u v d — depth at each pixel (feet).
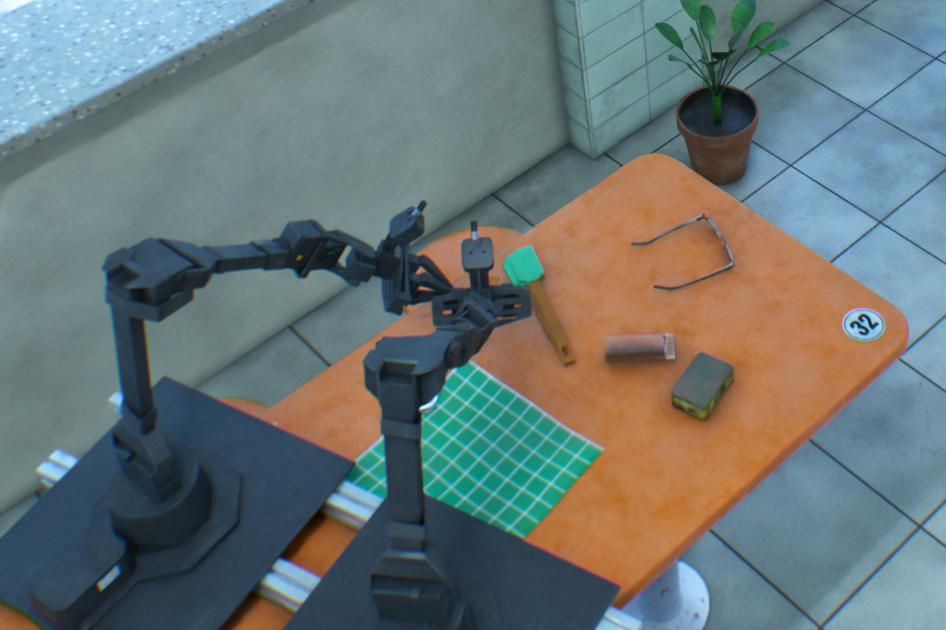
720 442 7.617
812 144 13.029
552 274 8.586
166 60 9.559
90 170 9.818
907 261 11.888
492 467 7.565
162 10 9.975
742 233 8.771
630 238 8.783
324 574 7.152
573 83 12.634
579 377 7.988
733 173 12.599
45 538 7.227
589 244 8.760
